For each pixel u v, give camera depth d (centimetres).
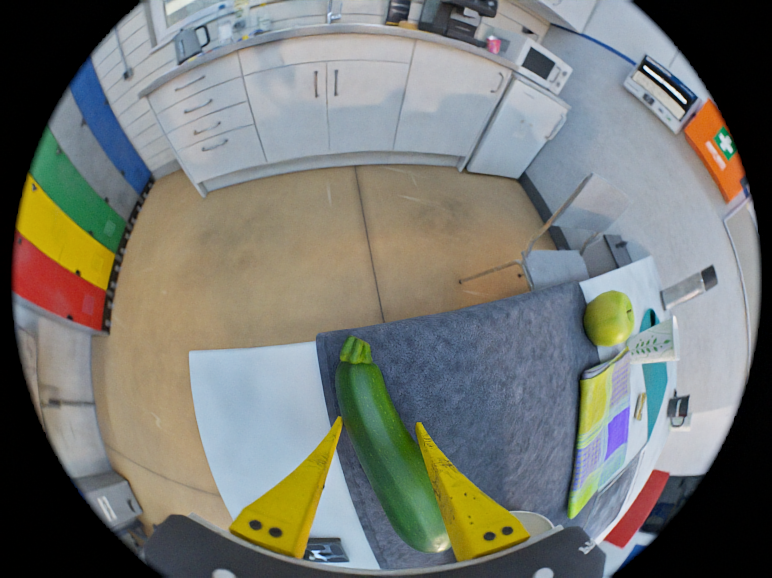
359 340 13.7
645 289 28.4
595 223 48.0
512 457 13.5
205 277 86.3
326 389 14.7
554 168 110.5
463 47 50.5
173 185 106.0
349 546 8.6
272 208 106.6
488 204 130.5
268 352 15.4
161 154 89.7
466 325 17.9
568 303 20.8
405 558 7.9
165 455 43.1
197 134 63.3
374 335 16.8
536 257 61.0
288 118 78.8
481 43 51.0
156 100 31.5
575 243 109.4
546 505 10.4
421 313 95.6
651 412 15.4
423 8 47.6
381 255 103.9
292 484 5.2
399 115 92.2
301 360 15.6
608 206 39.9
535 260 60.4
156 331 69.5
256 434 12.5
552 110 78.2
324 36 43.3
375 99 80.2
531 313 19.4
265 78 54.1
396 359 16.2
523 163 128.5
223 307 82.9
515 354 17.7
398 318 93.4
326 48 49.2
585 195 36.3
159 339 68.6
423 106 87.0
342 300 93.0
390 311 94.1
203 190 100.9
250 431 12.5
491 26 57.9
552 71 56.9
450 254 109.7
